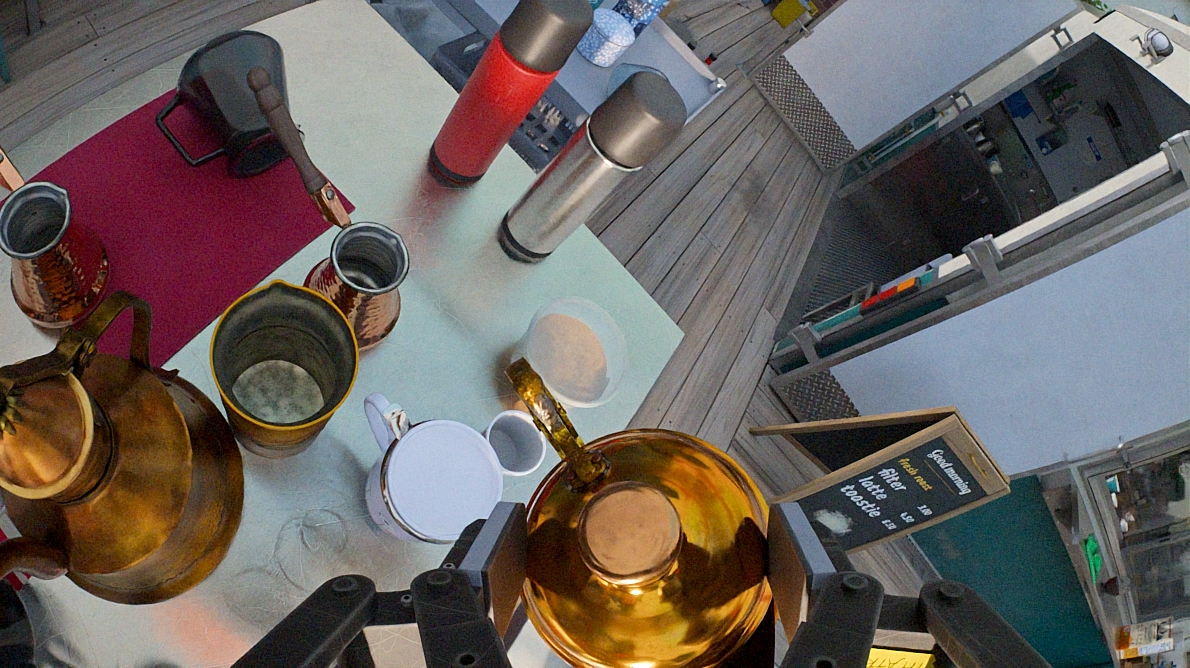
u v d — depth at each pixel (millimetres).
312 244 519
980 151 2811
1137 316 1198
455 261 609
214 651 346
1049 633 2375
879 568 2280
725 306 2250
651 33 1070
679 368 1975
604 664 128
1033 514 1993
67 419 166
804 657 70
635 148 498
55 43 1028
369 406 412
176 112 465
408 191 605
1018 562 2203
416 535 356
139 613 322
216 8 1393
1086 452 1513
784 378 2144
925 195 3109
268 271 481
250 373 444
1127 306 1208
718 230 2416
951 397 1752
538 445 529
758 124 3064
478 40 1066
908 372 1804
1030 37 2125
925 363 1745
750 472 2000
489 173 681
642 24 968
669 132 484
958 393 1726
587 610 129
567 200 571
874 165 3164
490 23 786
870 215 3443
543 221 606
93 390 235
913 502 1562
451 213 628
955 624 78
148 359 284
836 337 2028
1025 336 1472
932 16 2383
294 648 77
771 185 2863
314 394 473
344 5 640
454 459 387
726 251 2392
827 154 3206
